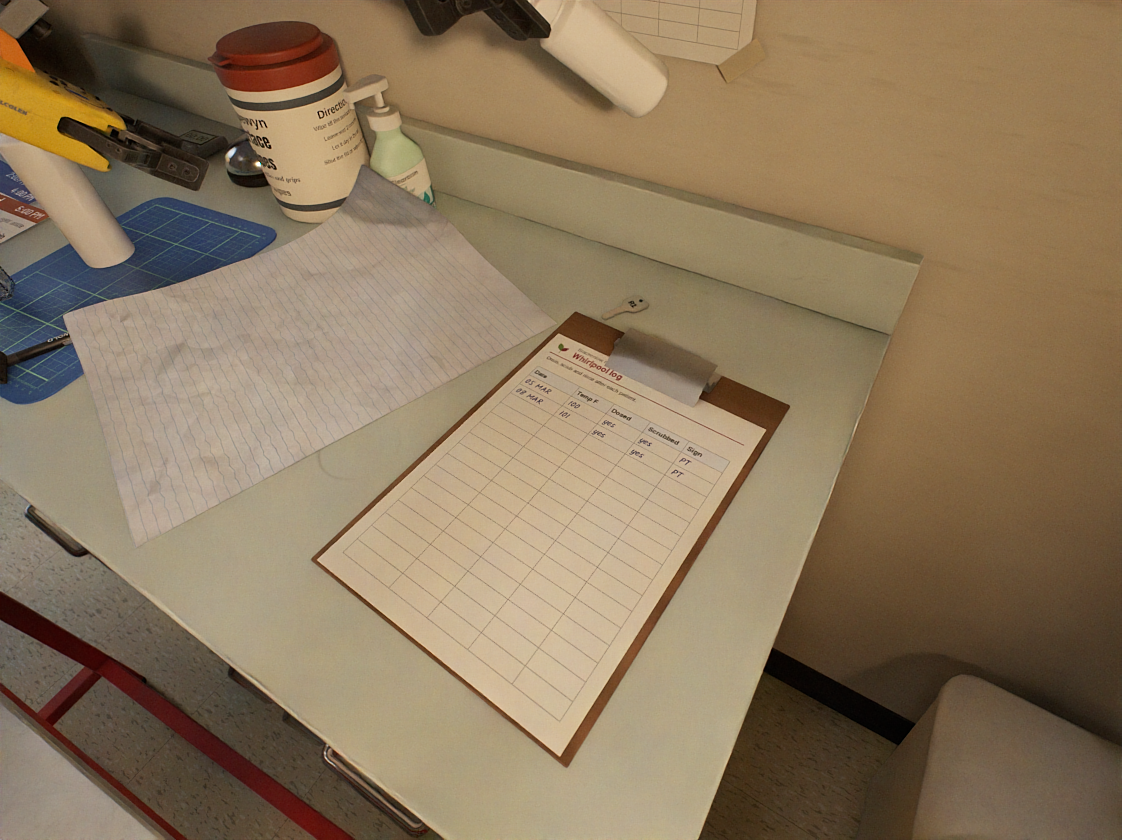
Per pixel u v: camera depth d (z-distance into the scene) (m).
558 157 0.666
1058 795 0.716
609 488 0.466
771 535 0.440
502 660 0.381
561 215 0.696
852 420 0.511
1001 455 0.631
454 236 0.694
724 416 0.512
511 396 0.533
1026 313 0.525
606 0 0.531
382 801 0.431
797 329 0.588
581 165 0.653
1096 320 0.500
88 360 0.575
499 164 0.694
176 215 0.750
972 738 0.765
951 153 0.475
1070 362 0.533
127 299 0.625
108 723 1.205
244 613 0.410
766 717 1.187
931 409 0.638
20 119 0.476
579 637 0.390
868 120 0.490
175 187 0.802
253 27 0.659
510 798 0.336
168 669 1.273
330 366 0.567
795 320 0.597
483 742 0.354
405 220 0.701
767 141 0.543
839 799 1.095
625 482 0.470
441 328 0.600
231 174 0.795
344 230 0.709
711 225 0.601
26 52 1.166
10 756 0.341
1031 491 0.641
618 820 0.328
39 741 0.346
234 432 0.516
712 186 0.600
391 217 0.700
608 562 0.425
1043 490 0.632
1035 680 0.837
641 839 0.322
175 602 0.416
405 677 0.380
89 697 1.239
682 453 0.487
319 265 0.675
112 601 1.376
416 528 0.446
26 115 0.477
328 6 0.704
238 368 0.568
